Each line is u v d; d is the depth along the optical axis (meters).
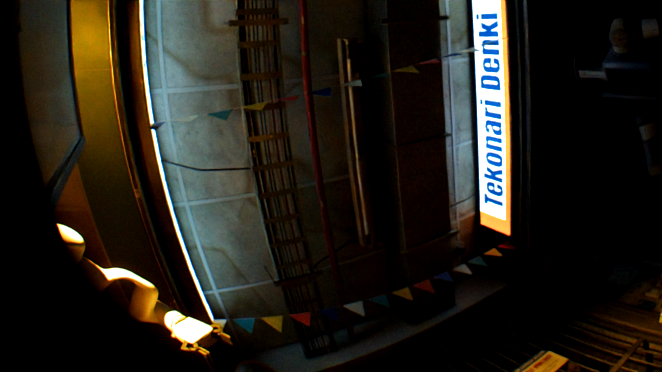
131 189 1.146
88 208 1.195
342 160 2.204
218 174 1.732
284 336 1.751
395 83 2.195
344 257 2.125
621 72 1.636
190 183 1.622
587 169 3.858
